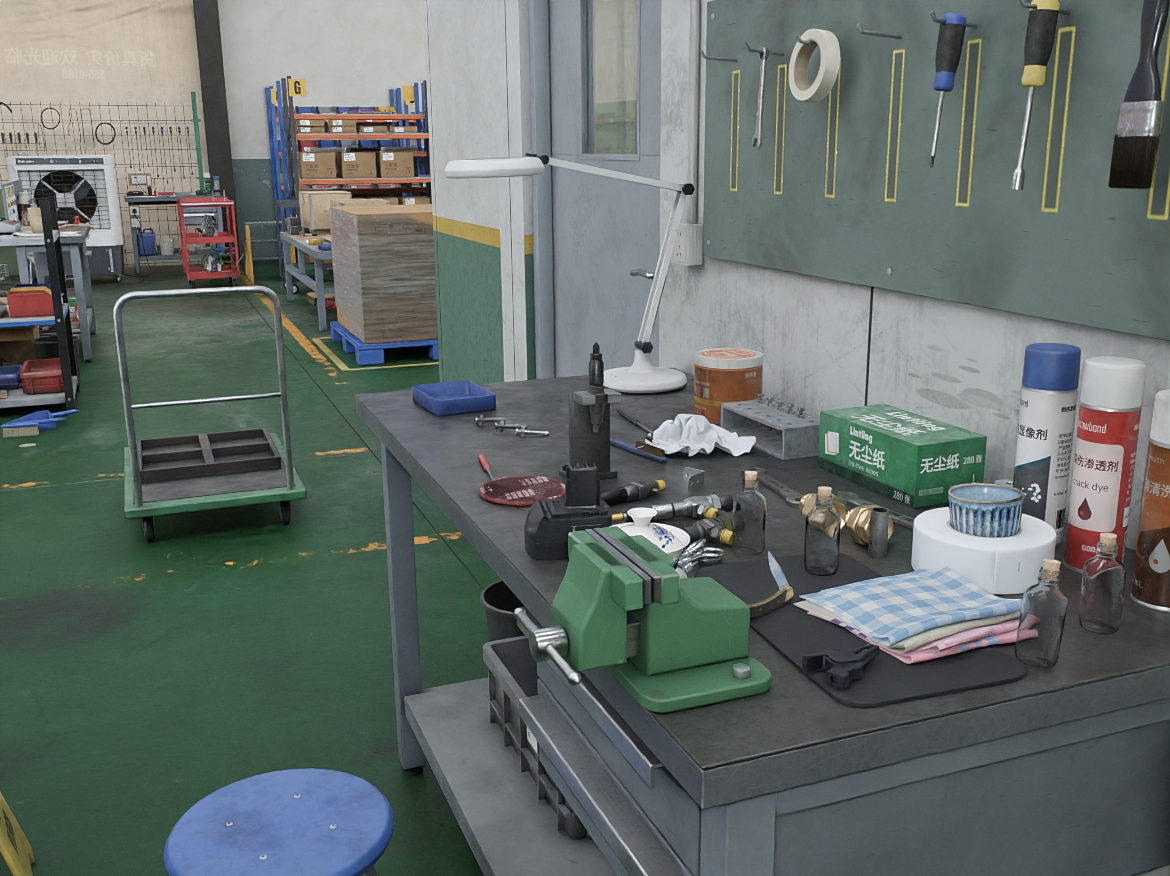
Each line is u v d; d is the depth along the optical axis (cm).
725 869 99.3
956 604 118.7
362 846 147.6
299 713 275.5
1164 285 132.1
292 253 1159.7
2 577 365.1
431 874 214.3
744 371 201.8
